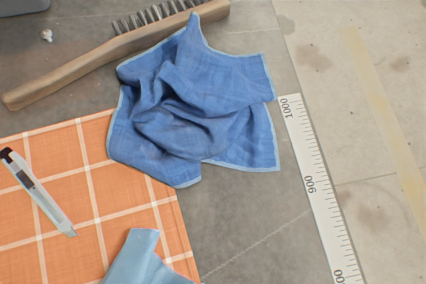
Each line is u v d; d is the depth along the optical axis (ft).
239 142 1.590
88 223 1.463
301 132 1.605
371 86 5.061
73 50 1.775
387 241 4.306
